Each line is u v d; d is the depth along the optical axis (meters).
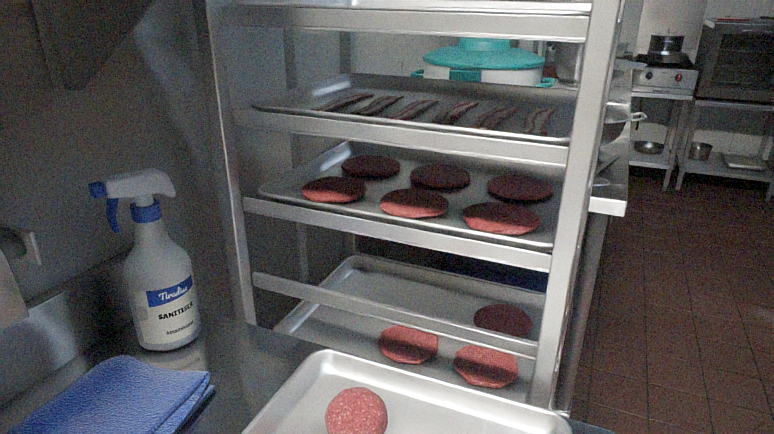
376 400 0.563
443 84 0.935
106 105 0.708
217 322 0.779
